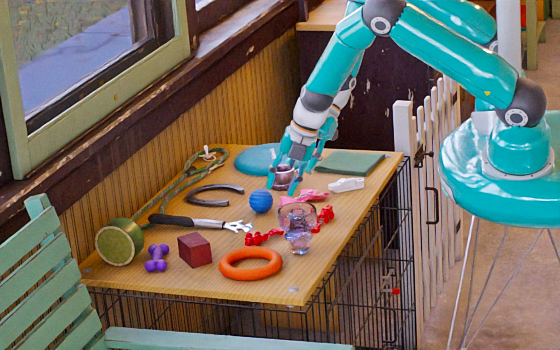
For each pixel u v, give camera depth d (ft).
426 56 8.022
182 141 11.303
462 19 9.321
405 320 11.114
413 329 11.672
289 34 13.964
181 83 10.727
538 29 21.034
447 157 8.943
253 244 9.195
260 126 13.235
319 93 8.613
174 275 8.863
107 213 9.966
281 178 10.207
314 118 8.760
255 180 10.497
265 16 12.622
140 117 10.009
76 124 9.231
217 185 10.367
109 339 8.160
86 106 9.365
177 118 11.020
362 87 13.432
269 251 8.932
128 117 9.787
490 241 14.034
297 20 14.010
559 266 13.275
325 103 8.659
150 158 10.682
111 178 10.002
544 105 8.110
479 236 14.187
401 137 10.968
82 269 9.078
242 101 12.690
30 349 7.421
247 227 9.545
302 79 13.636
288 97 14.049
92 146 9.239
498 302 12.622
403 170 10.719
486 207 8.424
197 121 11.608
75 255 9.482
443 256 12.828
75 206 9.444
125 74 9.978
